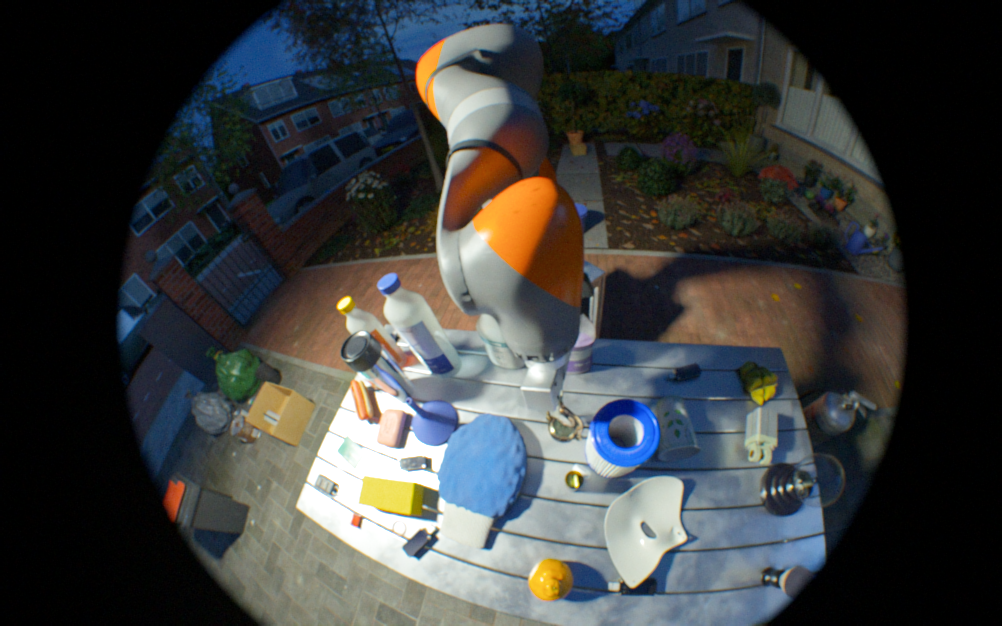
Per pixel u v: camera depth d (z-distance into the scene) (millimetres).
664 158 2702
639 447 323
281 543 878
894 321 887
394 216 2983
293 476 1160
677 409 413
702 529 310
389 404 600
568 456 457
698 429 428
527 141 272
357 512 429
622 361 567
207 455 1287
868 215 1519
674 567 283
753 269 1569
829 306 1185
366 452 522
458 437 485
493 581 326
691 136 3815
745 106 3289
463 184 280
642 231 2088
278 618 580
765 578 206
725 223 1923
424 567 350
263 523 950
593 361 582
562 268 241
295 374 1724
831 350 1003
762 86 2556
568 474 377
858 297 1137
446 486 427
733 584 229
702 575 259
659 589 266
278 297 2695
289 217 4197
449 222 275
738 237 1844
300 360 1819
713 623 196
